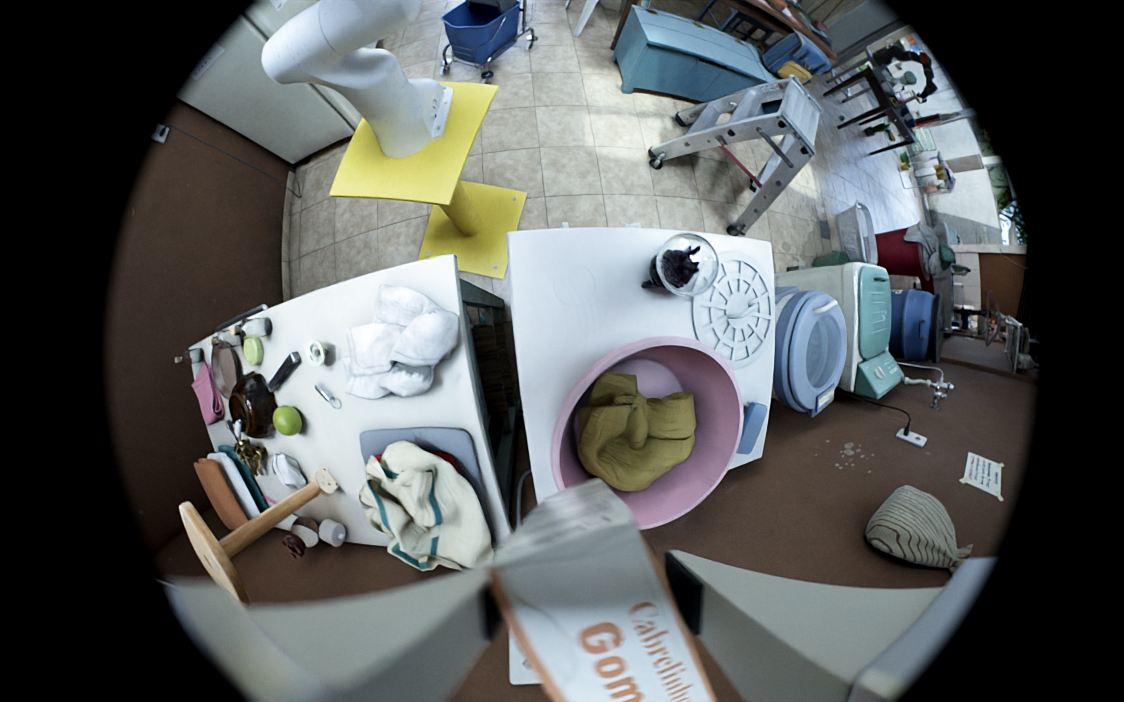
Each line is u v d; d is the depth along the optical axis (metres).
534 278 0.449
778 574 0.296
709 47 0.724
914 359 0.804
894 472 0.351
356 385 0.374
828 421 0.711
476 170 1.126
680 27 0.685
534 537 0.066
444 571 0.416
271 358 0.350
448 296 0.399
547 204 1.210
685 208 1.309
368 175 0.422
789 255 1.461
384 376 0.368
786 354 0.628
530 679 0.204
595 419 0.400
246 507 0.309
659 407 0.468
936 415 0.410
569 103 1.120
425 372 0.361
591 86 1.112
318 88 0.468
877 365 0.681
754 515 0.457
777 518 0.423
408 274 0.383
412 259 1.153
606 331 0.481
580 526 0.062
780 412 0.885
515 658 0.239
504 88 1.049
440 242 1.151
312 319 0.360
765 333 0.535
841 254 1.294
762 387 0.560
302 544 0.331
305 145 0.748
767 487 0.528
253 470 0.321
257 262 0.754
